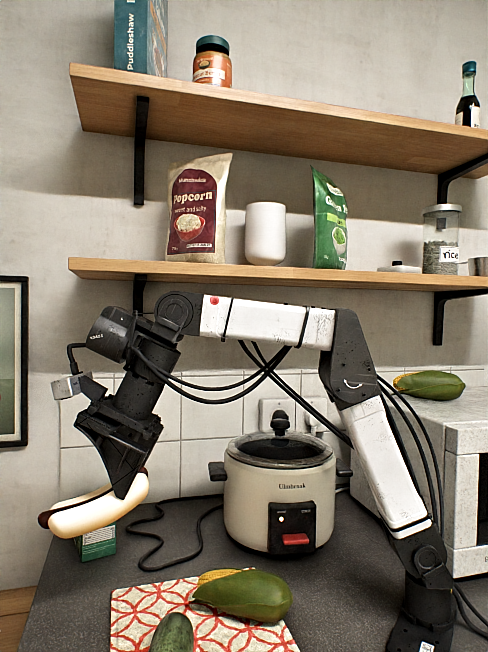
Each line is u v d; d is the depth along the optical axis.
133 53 0.764
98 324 0.585
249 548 0.796
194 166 0.878
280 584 0.610
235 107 0.817
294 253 1.084
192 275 0.794
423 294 1.190
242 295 1.051
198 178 0.869
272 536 0.748
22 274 0.919
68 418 0.943
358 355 0.569
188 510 0.962
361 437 0.593
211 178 0.862
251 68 1.039
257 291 1.061
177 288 1.008
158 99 0.791
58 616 0.623
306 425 1.065
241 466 0.793
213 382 1.028
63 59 0.927
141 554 0.785
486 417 0.774
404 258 1.170
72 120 0.936
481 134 0.939
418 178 1.174
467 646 0.580
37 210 0.923
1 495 0.921
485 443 0.712
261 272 0.814
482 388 1.083
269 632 0.594
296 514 0.753
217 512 0.954
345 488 1.084
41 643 0.572
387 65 1.138
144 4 0.762
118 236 0.969
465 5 1.197
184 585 0.692
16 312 0.911
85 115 0.861
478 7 1.209
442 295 1.165
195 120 0.875
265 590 0.600
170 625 0.533
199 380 1.019
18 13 0.901
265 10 1.044
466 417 0.771
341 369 0.569
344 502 1.016
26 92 0.910
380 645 0.579
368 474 0.603
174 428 1.006
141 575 0.723
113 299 0.970
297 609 0.647
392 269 0.934
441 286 0.975
